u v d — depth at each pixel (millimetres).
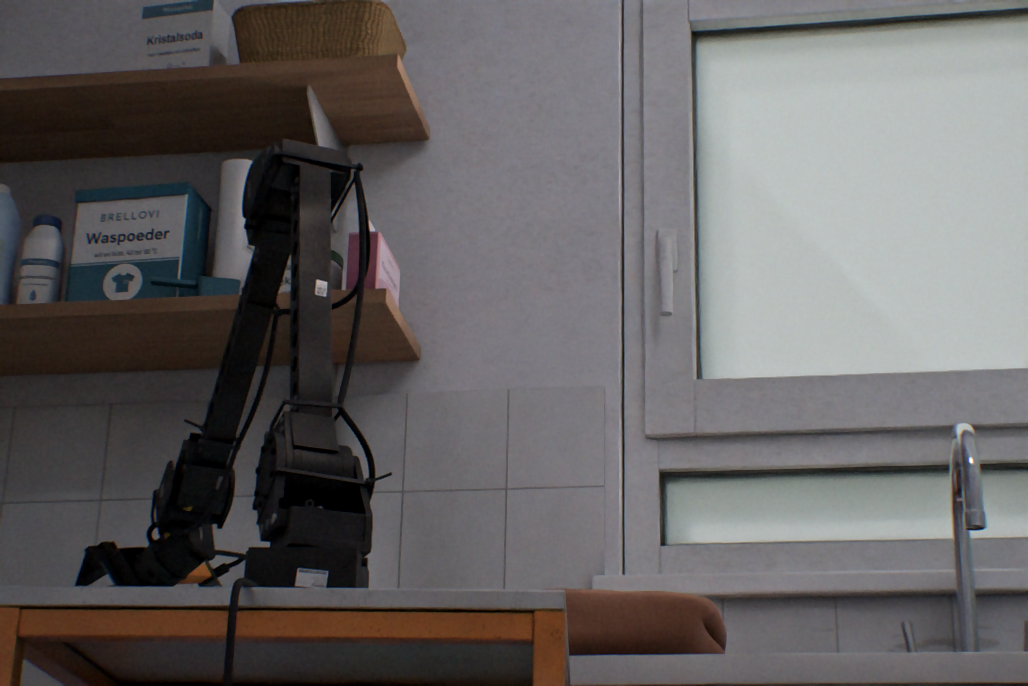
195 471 2049
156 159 2810
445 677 1646
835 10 2746
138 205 2586
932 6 2727
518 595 1382
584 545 2468
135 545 2573
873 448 2508
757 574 2394
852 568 2452
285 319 2462
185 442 2078
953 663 1726
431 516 2519
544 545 2477
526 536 2486
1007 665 1717
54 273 2584
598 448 2516
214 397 2030
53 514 2611
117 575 2127
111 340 2550
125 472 2617
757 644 2382
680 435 2547
